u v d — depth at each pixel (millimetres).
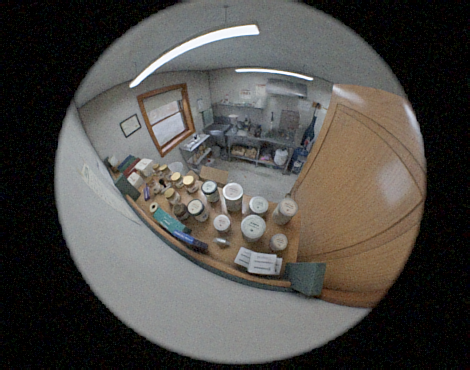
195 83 1546
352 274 94
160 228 315
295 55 551
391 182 75
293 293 169
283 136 2211
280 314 64
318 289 111
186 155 2149
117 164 670
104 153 545
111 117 487
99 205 83
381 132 101
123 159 793
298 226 410
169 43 223
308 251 381
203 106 2103
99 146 451
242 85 1794
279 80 1349
